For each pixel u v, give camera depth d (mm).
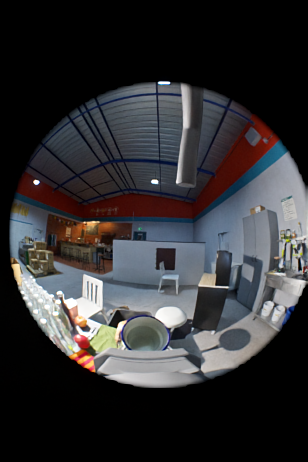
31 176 1530
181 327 902
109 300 1741
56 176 2939
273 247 988
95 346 220
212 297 982
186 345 740
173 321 532
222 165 2771
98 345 235
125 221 7220
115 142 2606
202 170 3521
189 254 3056
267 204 1261
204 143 2249
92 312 787
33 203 2267
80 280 2326
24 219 1763
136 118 1614
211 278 1276
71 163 2805
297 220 546
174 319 546
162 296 2229
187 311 1565
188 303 1866
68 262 3811
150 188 6293
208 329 900
